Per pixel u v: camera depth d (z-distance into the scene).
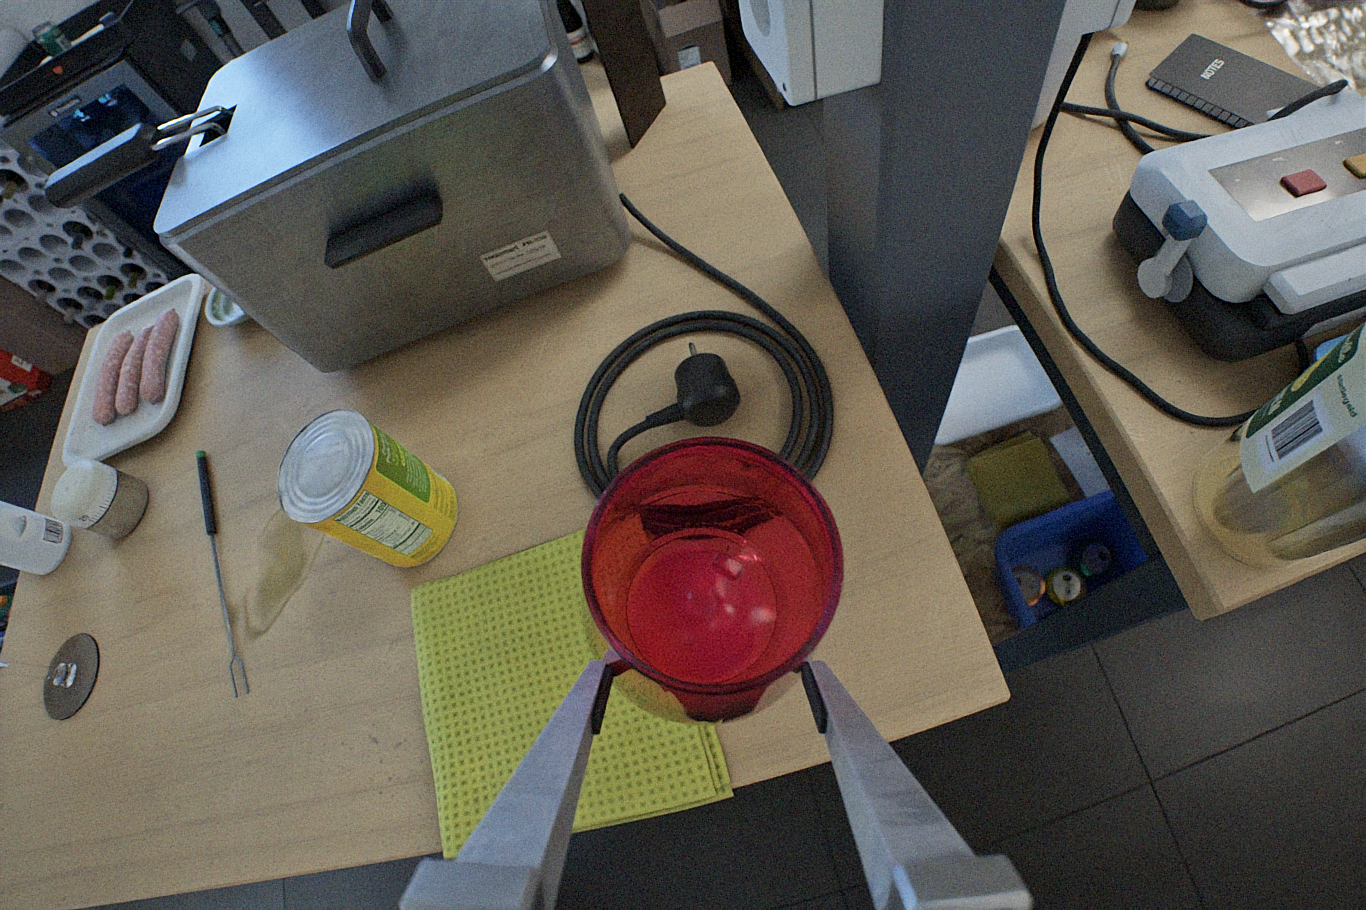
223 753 0.392
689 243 0.503
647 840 1.106
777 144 1.821
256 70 0.419
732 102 0.575
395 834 0.349
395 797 0.359
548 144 0.375
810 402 0.416
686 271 0.491
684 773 0.332
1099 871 0.936
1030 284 0.431
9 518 0.459
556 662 0.374
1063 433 1.142
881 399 0.413
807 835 1.061
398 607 0.415
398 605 0.416
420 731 0.375
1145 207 0.378
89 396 0.580
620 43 0.493
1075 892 0.930
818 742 0.333
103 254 1.930
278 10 1.646
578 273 0.482
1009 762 1.045
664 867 1.080
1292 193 0.331
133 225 1.690
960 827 1.016
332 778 0.371
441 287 0.454
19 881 0.375
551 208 0.420
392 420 0.486
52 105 1.311
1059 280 0.426
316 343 0.463
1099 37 0.534
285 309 0.424
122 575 0.480
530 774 0.129
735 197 0.516
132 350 0.579
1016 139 0.327
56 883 0.370
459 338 0.508
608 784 0.336
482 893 0.090
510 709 0.366
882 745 0.141
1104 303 0.411
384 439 0.368
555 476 0.435
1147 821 0.951
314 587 0.435
